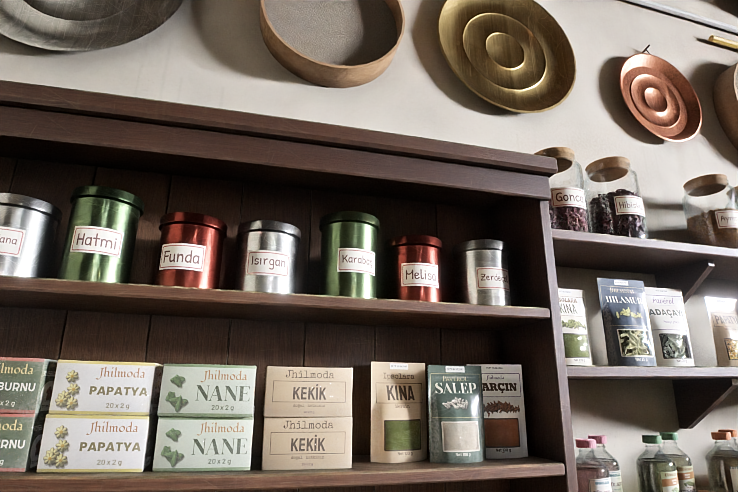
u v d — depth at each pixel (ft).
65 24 3.102
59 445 1.991
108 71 3.108
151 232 2.825
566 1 4.512
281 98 3.383
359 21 3.645
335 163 2.577
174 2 3.296
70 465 1.981
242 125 2.440
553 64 4.165
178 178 2.965
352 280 2.581
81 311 2.600
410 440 2.527
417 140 2.688
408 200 3.347
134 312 2.608
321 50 3.472
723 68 4.876
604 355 3.444
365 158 2.635
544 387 2.690
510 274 3.165
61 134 2.243
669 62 4.654
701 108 4.574
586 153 3.983
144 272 2.748
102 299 2.231
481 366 2.836
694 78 4.687
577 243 2.986
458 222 3.394
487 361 3.137
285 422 2.270
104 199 2.370
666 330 3.261
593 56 4.374
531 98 3.971
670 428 3.408
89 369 2.135
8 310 2.505
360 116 3.508
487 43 4.033
